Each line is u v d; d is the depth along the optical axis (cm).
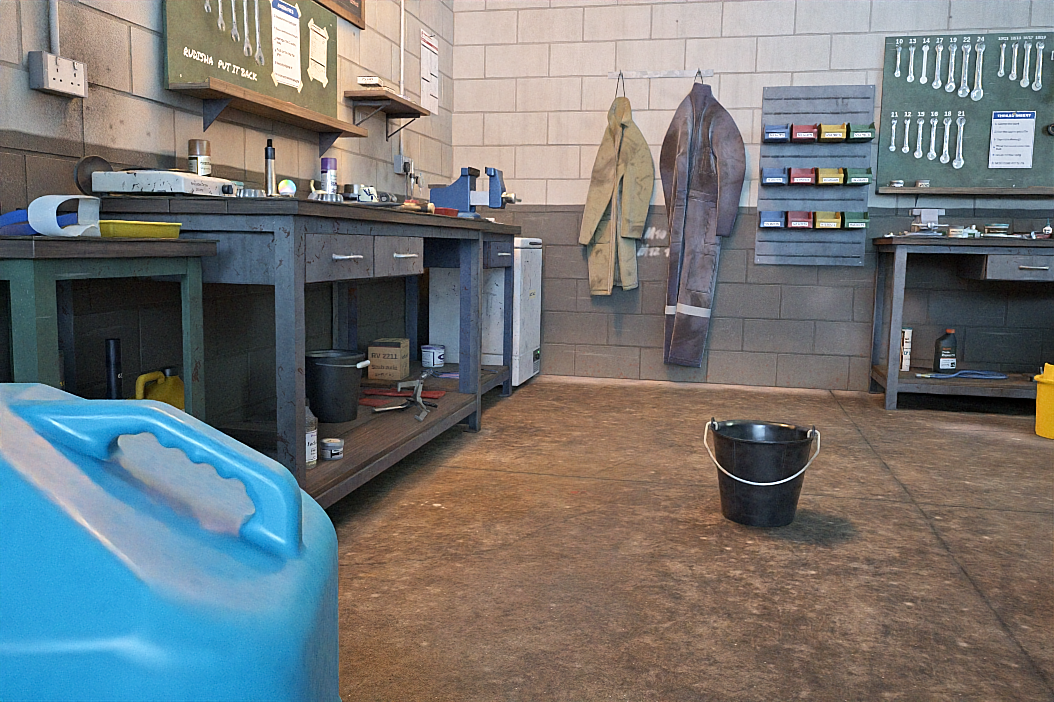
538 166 524.8
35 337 152.0
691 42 497.8
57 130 219.7
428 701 152.2
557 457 329.1
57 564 61.2
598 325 527.3
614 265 512.1
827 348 499.7
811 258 494.9
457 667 164.6
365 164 408.0
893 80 473.5
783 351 505.2
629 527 248.7
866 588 207.1
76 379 230.1
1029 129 461.1
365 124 406.0
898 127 475.5
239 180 303.5
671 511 264.5
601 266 516.4
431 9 487.6
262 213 202.7
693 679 161.8
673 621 186.7
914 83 471.4
